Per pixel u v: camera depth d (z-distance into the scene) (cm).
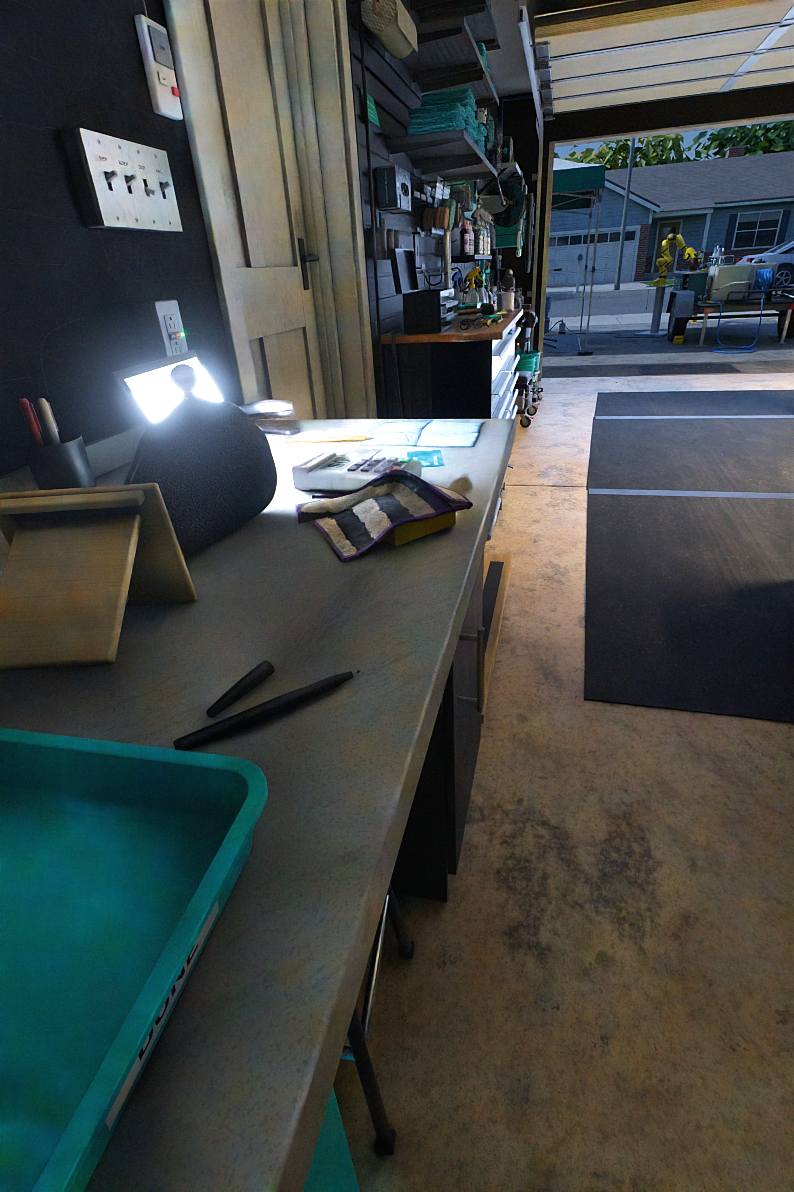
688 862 124.0
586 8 308.6
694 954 107.7
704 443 392.4
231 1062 21.4
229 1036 22.2
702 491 314.1
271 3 161.4
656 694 171.5
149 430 55.5
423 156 250.2
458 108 204.4
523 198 444.8
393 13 174.8
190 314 112.9
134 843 29.8
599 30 312.9
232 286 122.7
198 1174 18.8
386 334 220.7
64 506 44.6
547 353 828.3
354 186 188.0
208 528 60.8
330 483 75.9
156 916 26.3
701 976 104.4
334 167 184.6
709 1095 89.6
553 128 529.1
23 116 75.8
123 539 45.3
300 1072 21.0
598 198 706.9
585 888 120.4
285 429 107.6
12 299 76.1
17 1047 22.0
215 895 23.1
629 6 304.0
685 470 346.1
